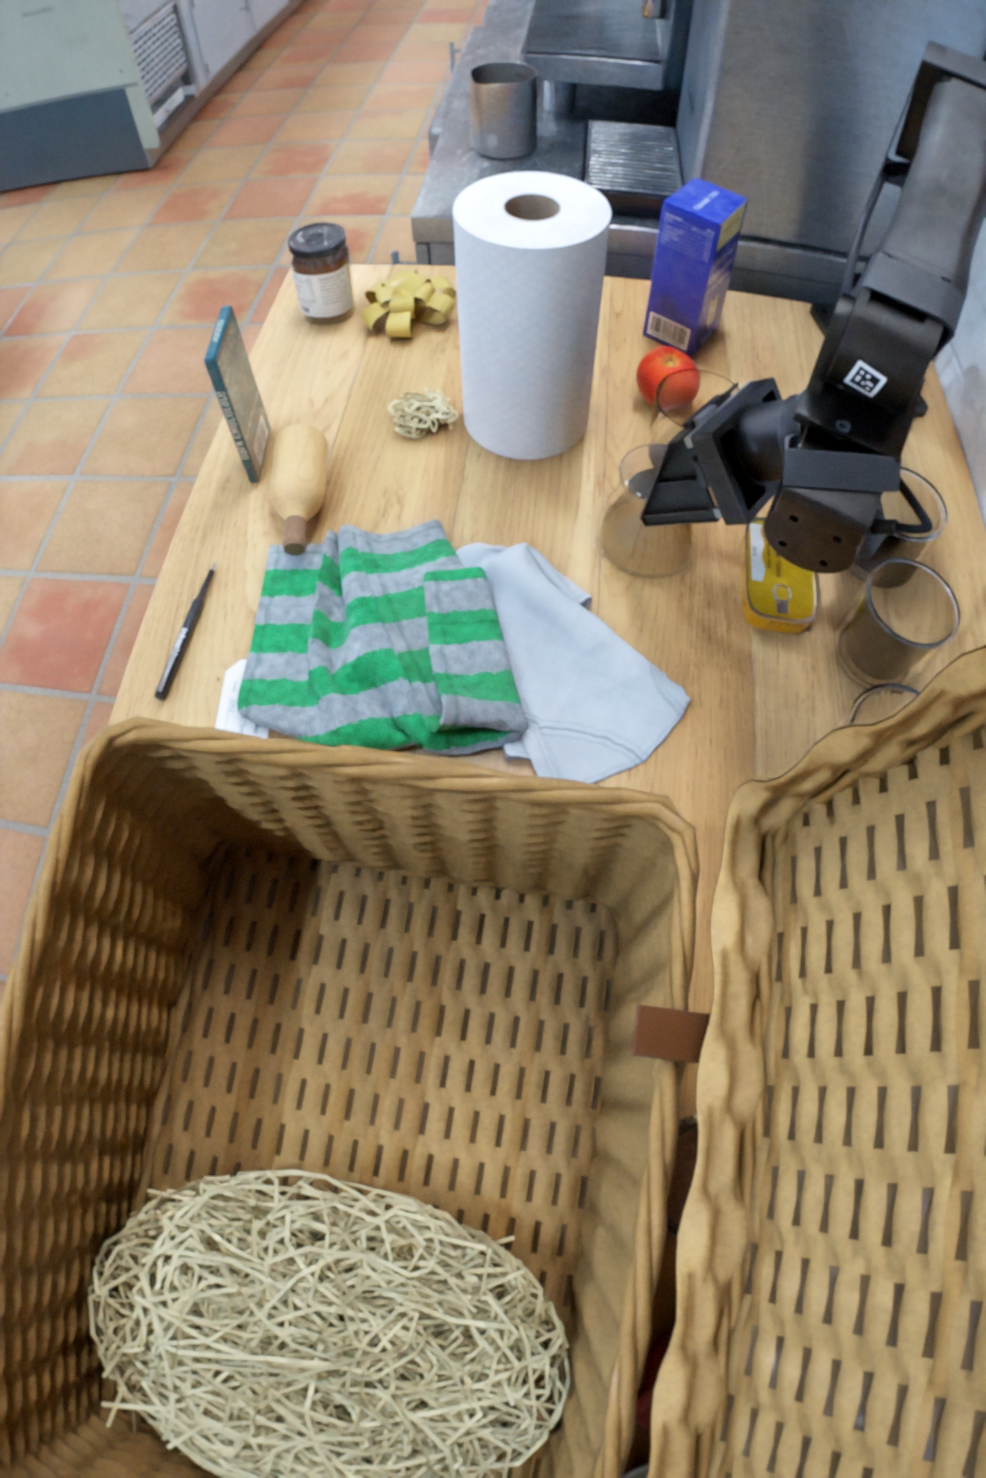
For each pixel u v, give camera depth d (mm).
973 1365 159
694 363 800
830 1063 272
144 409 1998
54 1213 361
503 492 721
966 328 733
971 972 222
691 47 799
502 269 554
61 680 1630
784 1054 302
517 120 891
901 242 376
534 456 735
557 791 373
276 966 534
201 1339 342
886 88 641
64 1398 350
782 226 825
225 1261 369
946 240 371
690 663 639
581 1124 483
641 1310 270
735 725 614
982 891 228
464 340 654
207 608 673
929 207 375
